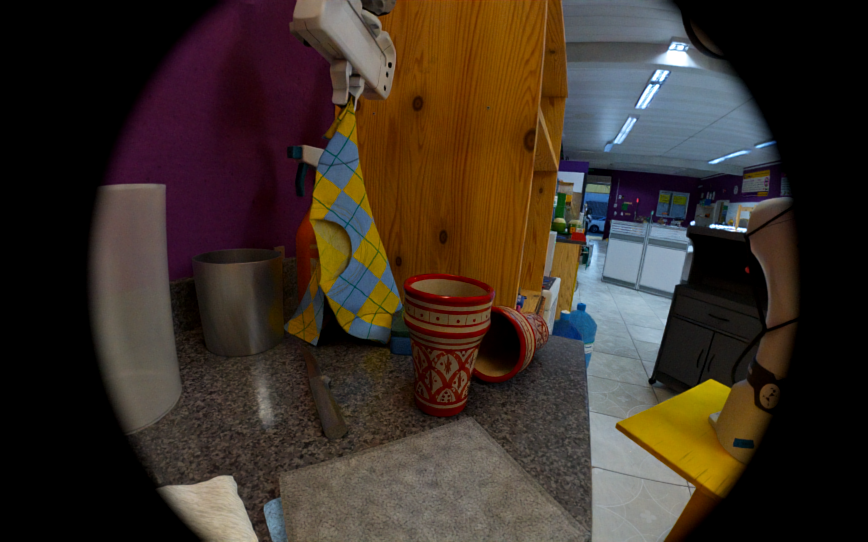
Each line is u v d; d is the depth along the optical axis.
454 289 0.304
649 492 1.196
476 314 0.241
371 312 0.416
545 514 0.174
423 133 0.539
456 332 0.238
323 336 0.412
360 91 0.383
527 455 0.233
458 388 0.266
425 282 0.295
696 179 11.528
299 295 0.463
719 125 5.099
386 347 0.395
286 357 0.350
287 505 0.167
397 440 0.231
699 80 3.542
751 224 0.408
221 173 0.417
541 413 0.286
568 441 0.250
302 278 0.451
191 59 0.337
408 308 0.252
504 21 0.452
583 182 4.932
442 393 0.264
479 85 0.488
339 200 0.362
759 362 0.381
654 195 12.275
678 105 4.627
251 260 0.404
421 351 0.256
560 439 0.252
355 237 0.378
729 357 1.601
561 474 0.215
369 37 0.364
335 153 0.356
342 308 0.380
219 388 0.279
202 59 0.351
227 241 0.445
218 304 0.318
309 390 0.295
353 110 0.367
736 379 1.556
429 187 0.555
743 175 8.019
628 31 2.837
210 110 0.382
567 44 3.295
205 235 0.411
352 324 0.394
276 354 0.355
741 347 1.540
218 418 0.240
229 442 0.217
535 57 0.448
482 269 0.547
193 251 0.398
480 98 0.492
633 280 4.855
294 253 0.572
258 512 0.166
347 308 0.386
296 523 0.156
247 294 0.328
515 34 0.451
